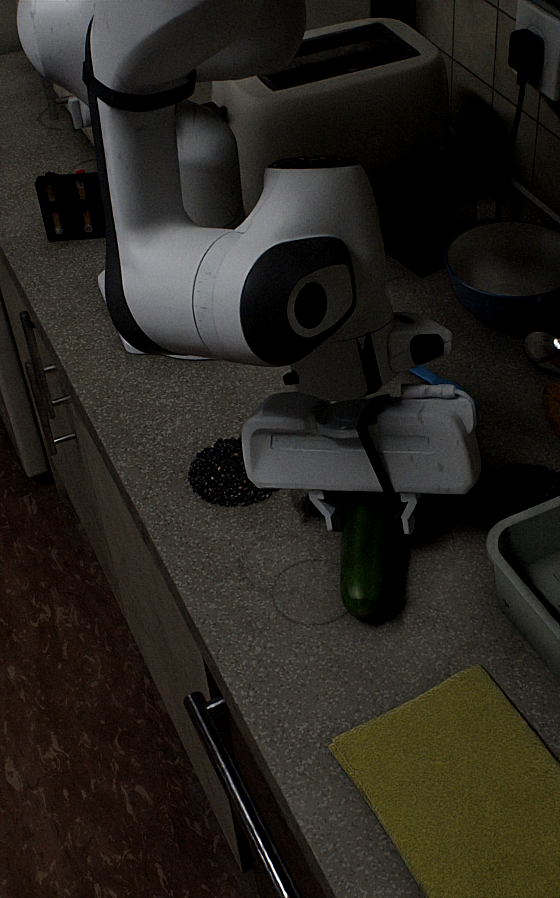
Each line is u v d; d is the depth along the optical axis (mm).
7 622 2151
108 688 2037
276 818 1266
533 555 985
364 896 797
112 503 1577
